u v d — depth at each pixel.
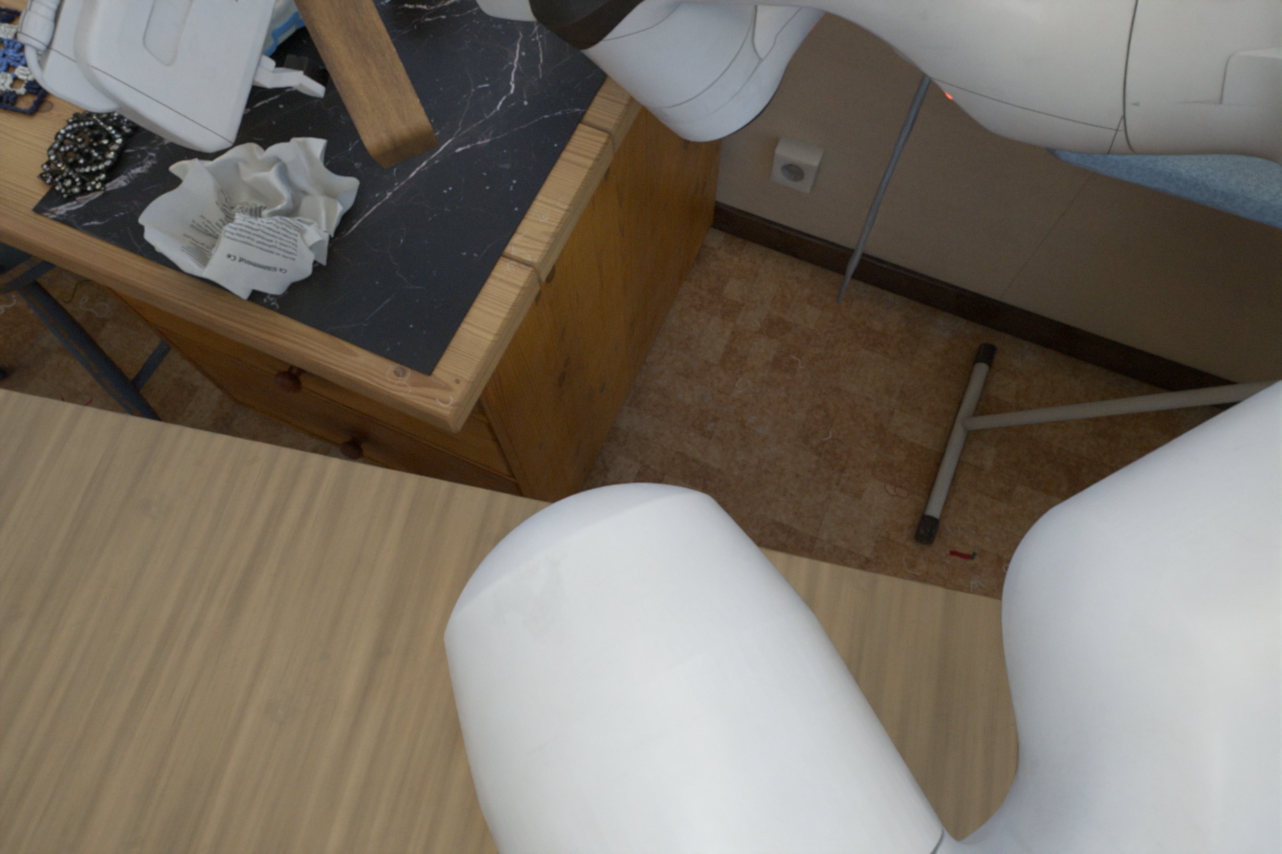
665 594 0.214
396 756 0.560
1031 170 1.204
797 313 1.548
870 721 0.224
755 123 1.346
